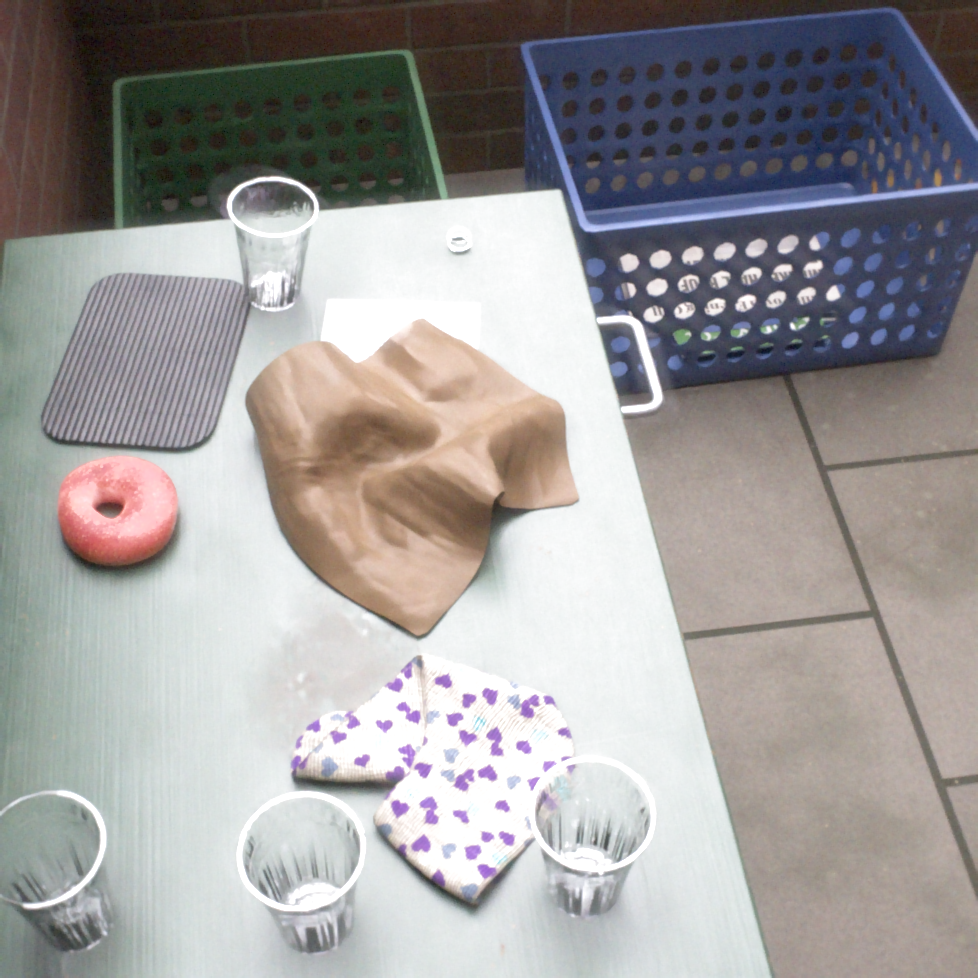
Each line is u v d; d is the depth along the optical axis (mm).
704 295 1794
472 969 832
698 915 853
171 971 830
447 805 882
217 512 1046
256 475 1069
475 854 860
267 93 1909
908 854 1502
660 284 2009
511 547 1027
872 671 1645
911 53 1932
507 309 1182
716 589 1717
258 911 854
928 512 1792
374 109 1958
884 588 1719
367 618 988
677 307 1980
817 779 1557
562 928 848
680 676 959
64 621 985
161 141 2091
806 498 1806
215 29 1964
